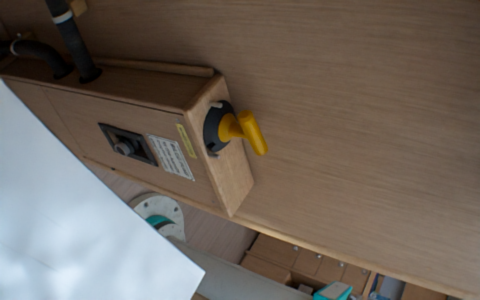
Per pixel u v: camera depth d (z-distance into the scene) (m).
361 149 0.480
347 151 0.498
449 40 0.308
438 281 0.599
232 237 2.329
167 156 0.605
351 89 0.419
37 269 0.198
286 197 0.668
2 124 0.164
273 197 0.692
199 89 0.510
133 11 0.519
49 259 0.206
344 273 2.241
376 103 0.413
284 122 0.526
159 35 0.530
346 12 0.351
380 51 0.362
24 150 0.178
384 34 0.345
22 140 0.176
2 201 0.172
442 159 0.413
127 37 0.574
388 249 0.613
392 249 0.606
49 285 0.208
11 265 0.182
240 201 0.651
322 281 2.240
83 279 0.233
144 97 0.530
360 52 0.376
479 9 0.269
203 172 0.579
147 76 0.576
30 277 0.195
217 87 0.510
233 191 0.620
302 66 0.435
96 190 0.230
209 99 0.501
